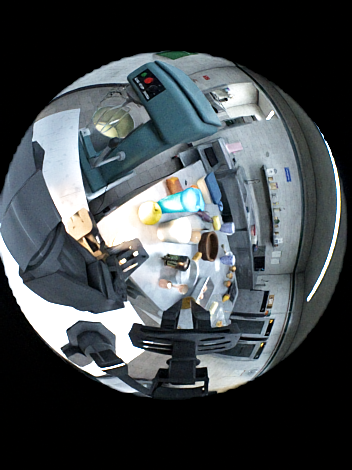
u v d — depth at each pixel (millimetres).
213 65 832
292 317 1627
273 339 1486
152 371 1307
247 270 2836
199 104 315
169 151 2141
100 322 326
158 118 393
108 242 424
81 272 83
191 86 316
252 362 1200
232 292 1314
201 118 345
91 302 88
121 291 132
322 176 943
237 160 2306
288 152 1544
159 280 582
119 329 374
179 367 81
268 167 2007
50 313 193
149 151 551
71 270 69
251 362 1219
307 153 1208
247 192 2549
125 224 481
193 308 200
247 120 6557
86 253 101
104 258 166
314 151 896
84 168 733
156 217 497
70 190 313
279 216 2376
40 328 110
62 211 294
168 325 154
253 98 2798
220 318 1150
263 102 2341
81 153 698
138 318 449
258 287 3191
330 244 874
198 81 1422
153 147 526
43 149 201
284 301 2243
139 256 240
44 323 148
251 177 2340
